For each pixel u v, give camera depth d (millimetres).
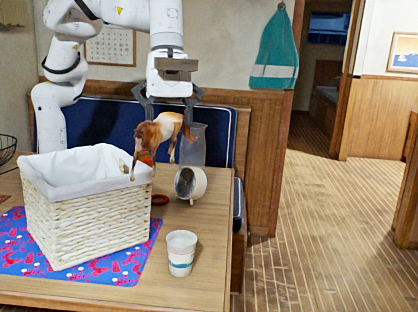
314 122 6021
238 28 2072
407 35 3847
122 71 2193
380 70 3981
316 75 6396
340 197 3136
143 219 941
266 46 2010
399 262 2239
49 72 1196
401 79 3988
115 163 1054
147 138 736
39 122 1264
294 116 6402
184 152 2035
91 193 815
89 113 2041
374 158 4272
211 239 1009
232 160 2036
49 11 1035
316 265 2157
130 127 2034
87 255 863
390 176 3723
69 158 1011
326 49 6271
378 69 3980
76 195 794
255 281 1980
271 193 2350
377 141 4211
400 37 3857
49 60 1187
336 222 2692
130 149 2051
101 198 840
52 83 1257
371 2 3611
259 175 2320
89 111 2039
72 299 752
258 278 2007
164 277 839
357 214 2840
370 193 3261
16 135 2055
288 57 2019
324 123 5374
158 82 797
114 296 770
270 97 2167
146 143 750
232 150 2023
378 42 3900
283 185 3318
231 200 1255
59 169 999
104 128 2045
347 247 2369
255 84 2075
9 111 1973
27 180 882
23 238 955
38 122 1267
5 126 1949
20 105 2070
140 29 869
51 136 1275
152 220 1088
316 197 3105
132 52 2140
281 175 2304
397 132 4163
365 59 3960
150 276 840
